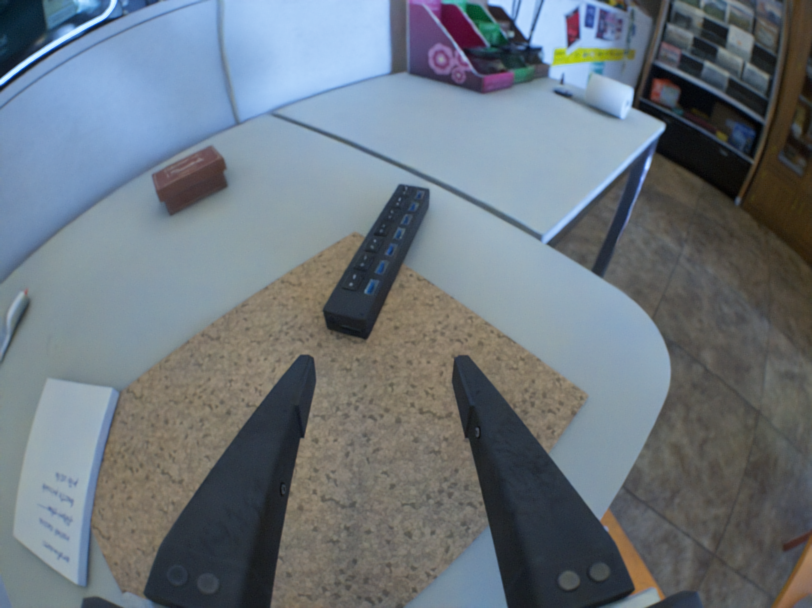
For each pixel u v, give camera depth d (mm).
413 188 329
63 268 310
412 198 318
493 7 699
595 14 1151
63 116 304
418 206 310
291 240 317
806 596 92
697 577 602
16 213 307
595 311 263
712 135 1783
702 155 1940
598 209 1676
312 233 323
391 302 265
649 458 881
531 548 56
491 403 100
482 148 434
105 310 266
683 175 2069
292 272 286
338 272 285
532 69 658
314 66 591
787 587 119
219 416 205
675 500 781
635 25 1528
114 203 395
